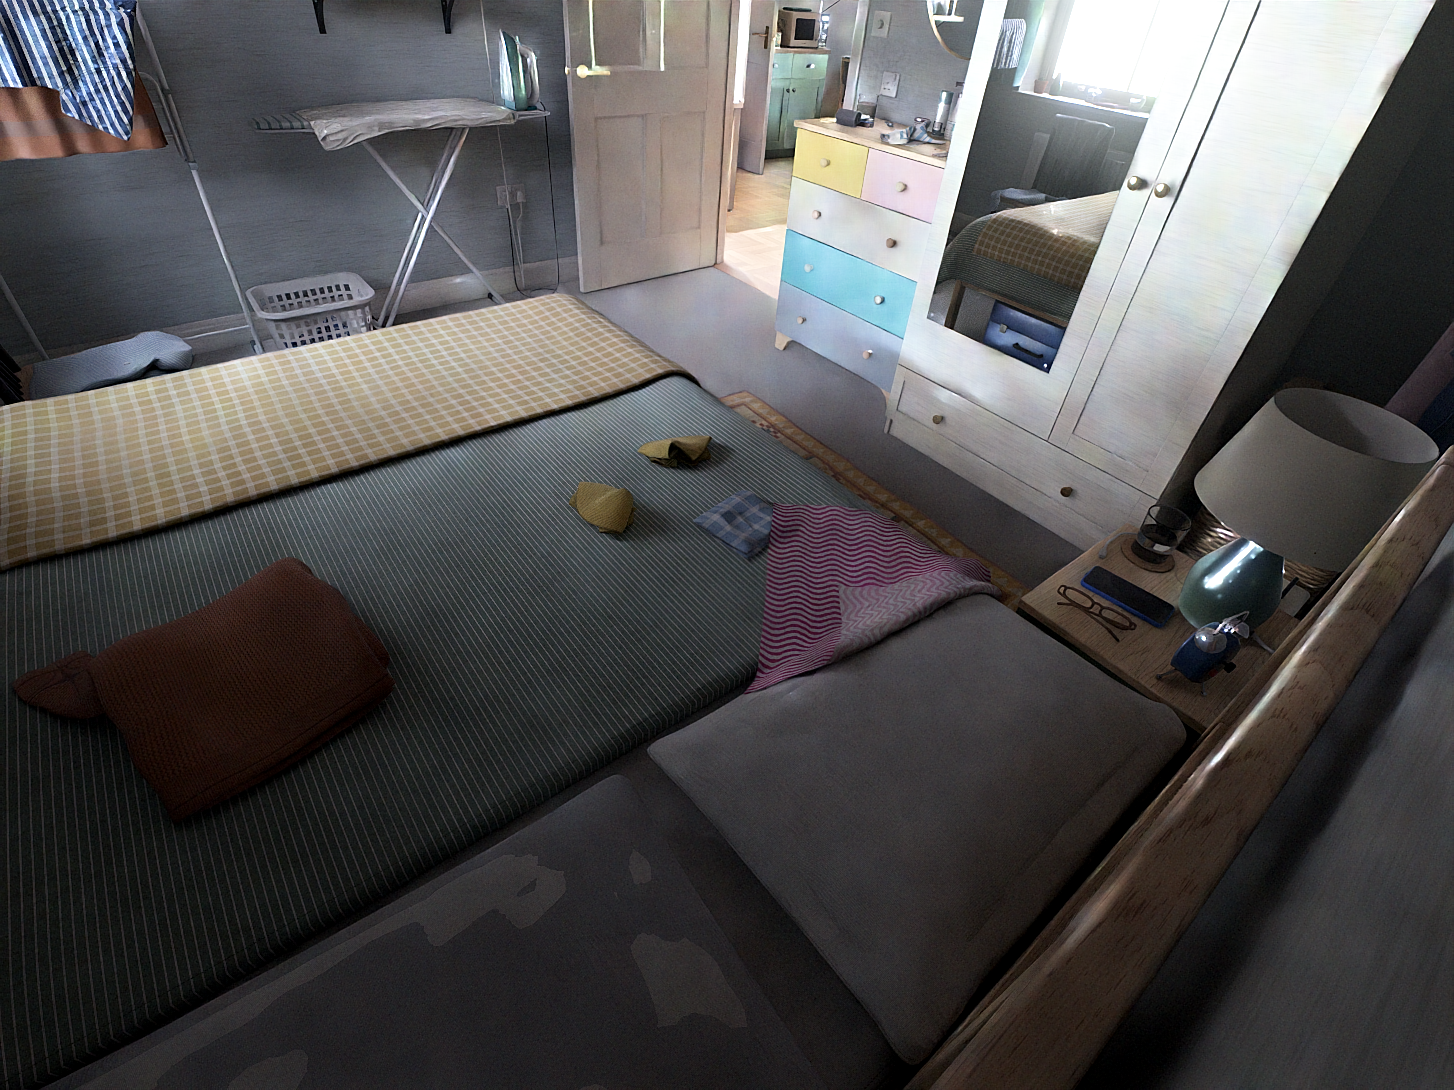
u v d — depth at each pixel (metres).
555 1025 0.585
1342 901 0.253
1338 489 0.910
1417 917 0.193
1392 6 1.256
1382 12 1.270
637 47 3.113
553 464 1.389
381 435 1.407
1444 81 1.515
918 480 2.487
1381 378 1.893
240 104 2.520
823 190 2.686
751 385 2.960
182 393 1.479
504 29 2.918
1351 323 1.903
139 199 2.488
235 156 2.596
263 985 0.630
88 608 1.014
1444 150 1.635
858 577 1.186
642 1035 0.587
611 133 3.256
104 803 0.791
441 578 1.121
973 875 0.731
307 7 2.485
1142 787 0.888
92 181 2.380
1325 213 1.470
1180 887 0.311
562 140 3.329
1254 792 0.352
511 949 0.633
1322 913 0.262
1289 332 1.863
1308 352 2.007
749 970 0.738
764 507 1.304
